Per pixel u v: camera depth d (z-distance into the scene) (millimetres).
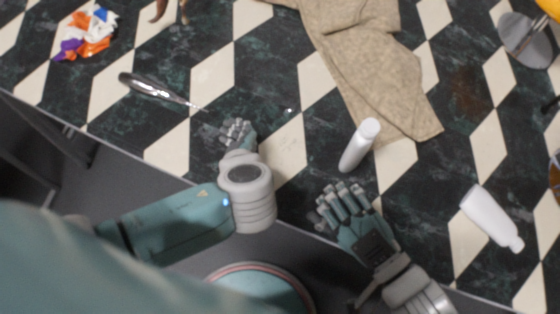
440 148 639
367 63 668
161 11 639
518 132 657
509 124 661
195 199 388
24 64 672
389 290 390
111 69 670
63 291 68
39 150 1372
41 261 73
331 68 679
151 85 630
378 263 407
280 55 689
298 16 721
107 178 1346
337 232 415
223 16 716
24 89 653
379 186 613
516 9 769
